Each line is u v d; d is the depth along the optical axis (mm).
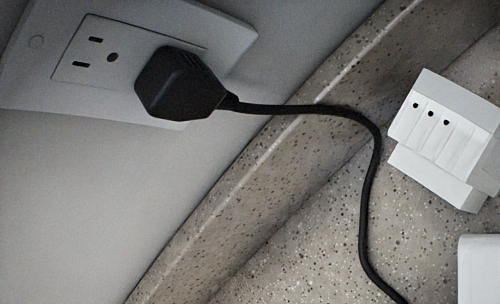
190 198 318
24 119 175
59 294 322
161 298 385
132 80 184
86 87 173
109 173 246
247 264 422
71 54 151
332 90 259
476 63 283
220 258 383
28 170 204
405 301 336
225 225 338
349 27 240
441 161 232
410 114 237
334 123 293
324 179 359
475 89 287
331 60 251
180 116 192
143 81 179
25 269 271
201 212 324
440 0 220
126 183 263
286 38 225
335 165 348
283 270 401
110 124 214
